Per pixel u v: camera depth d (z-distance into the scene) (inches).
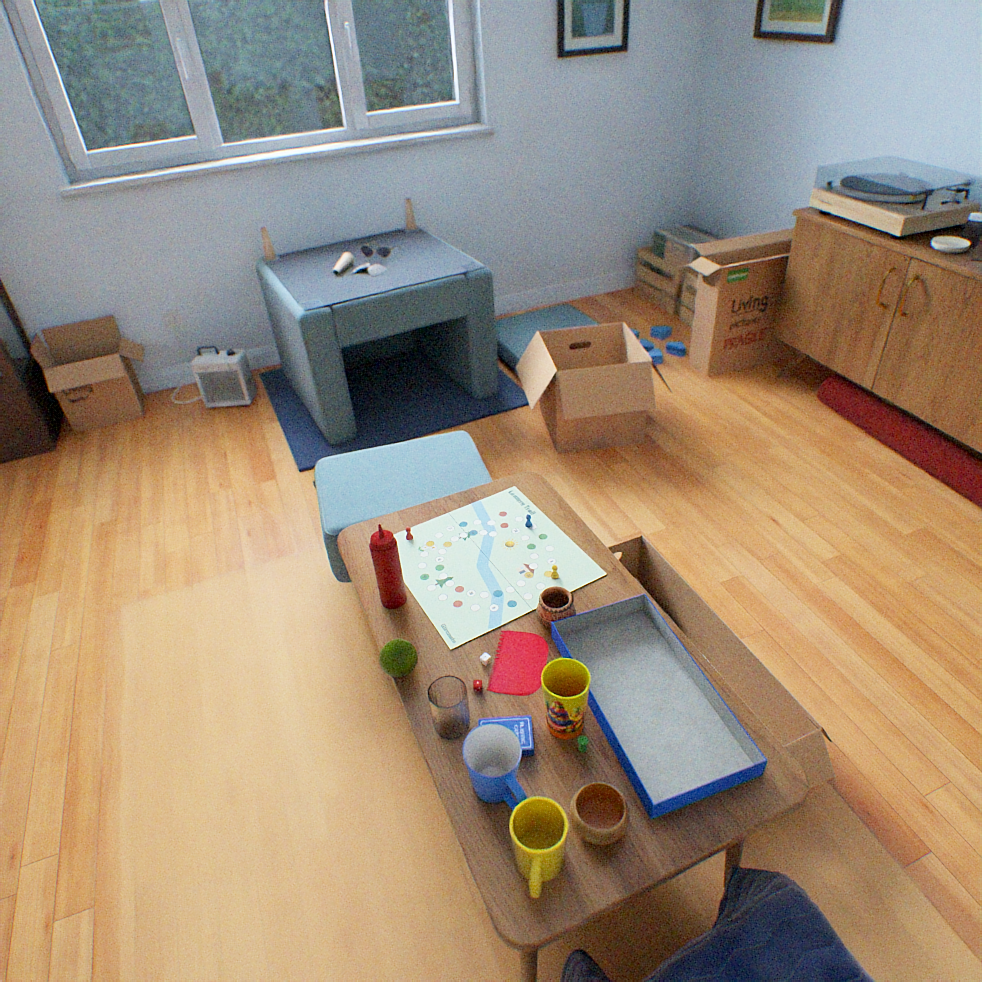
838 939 37.39
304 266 109.34
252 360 130.75
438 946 51.08
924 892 51.80
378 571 53.73
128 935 52.66
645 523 88.80
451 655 51.99
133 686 72.33
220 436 112.38
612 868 38.90
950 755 60.66
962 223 88.38
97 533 93.70
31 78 98.78
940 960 48.07
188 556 88.76
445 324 115.77
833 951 36.74
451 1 113.17
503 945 50.89
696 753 44.22
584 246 144.68
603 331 106.43
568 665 45.24
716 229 143.51
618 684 48.88
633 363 95.05
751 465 97.52
